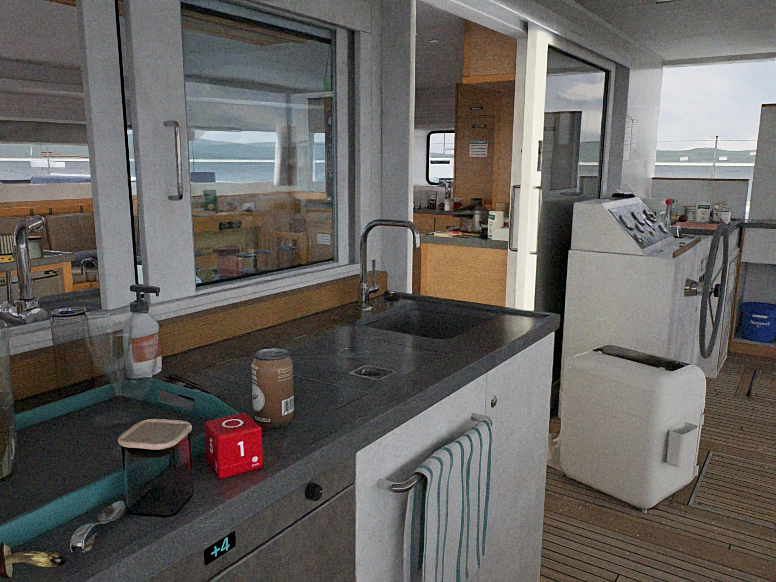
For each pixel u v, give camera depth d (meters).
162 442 0.740
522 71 2.972
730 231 4.005
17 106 5.330
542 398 1.732
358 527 1.044
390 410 1.061
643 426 2.402
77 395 1.056
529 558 1.800
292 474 0.868
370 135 1.963
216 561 0.786
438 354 1.397
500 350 1.418
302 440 0.964
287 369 0.992
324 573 0.979
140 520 0.747
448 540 1.216
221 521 0.767
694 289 3.260
